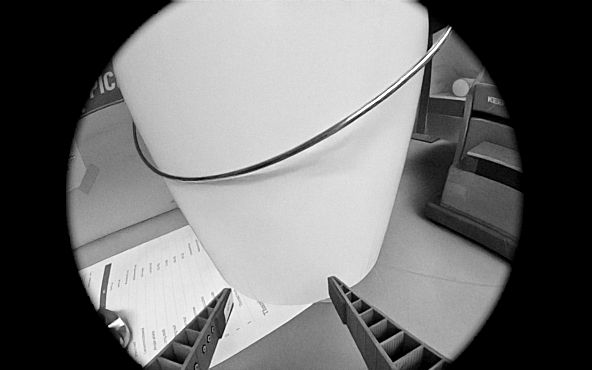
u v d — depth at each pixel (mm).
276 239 123
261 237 123
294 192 103
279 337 152
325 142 91
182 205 136
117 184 298
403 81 68
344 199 114
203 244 163
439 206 223
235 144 88
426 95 575
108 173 285
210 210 119
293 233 120
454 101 514
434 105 569
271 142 87
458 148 229
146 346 147
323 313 166
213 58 69
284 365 134
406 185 329
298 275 146
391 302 165
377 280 186
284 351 142
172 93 79
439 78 658
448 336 130
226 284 202
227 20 61
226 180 101
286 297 164
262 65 70
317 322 159
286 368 132
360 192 117
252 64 70
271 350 144
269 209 109
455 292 160
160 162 116
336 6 63
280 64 71
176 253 250
